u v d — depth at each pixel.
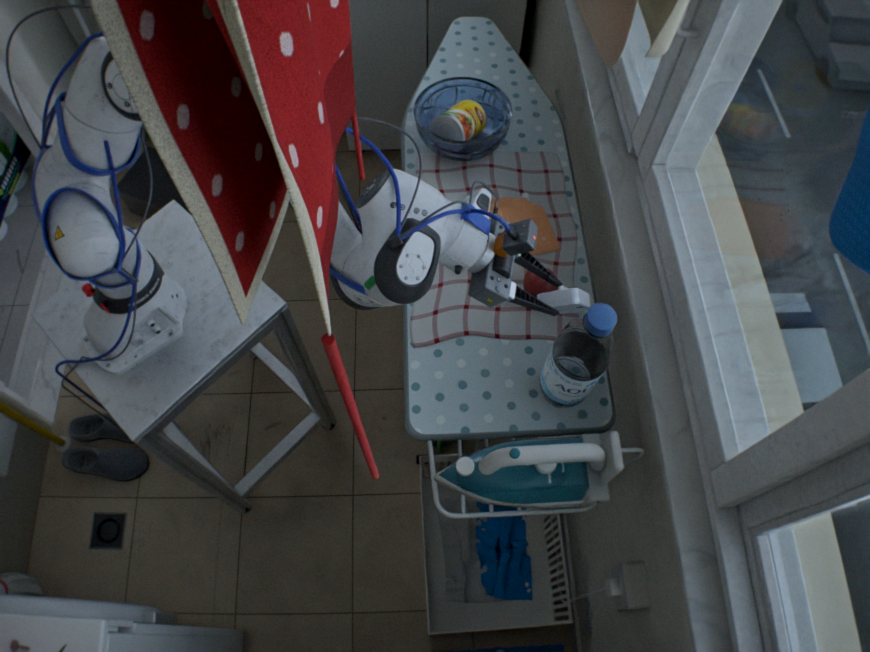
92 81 0.763
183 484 1.846
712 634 0.786
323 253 0.250
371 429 1.946
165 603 1.686
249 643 1.649
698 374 0.885
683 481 0.882
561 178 1.300
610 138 1.179
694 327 0.899
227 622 1.671
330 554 1.770
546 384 1.025
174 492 1.833
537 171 1.308
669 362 0.968
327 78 0.282
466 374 1.095
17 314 2.092
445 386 1.084
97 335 1.132
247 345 1.240
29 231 2.257
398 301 0.834
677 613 0.964
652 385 0.949
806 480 0.670
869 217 0.145
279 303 1.251
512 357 1.112
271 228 0.284
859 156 0.166
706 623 0.792
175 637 1.187
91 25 2.157
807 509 0.676
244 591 1.712
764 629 0.751
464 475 0.951
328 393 1.996
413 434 1.046
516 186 1.288
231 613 1.683
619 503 1.273
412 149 1.327
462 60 1.461
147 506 1.810
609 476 0.944
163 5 0.165
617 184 1.127
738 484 0.767
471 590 1.729
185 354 1.195
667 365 0.965
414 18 1.869
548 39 1.798
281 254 2.231
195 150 0.200
